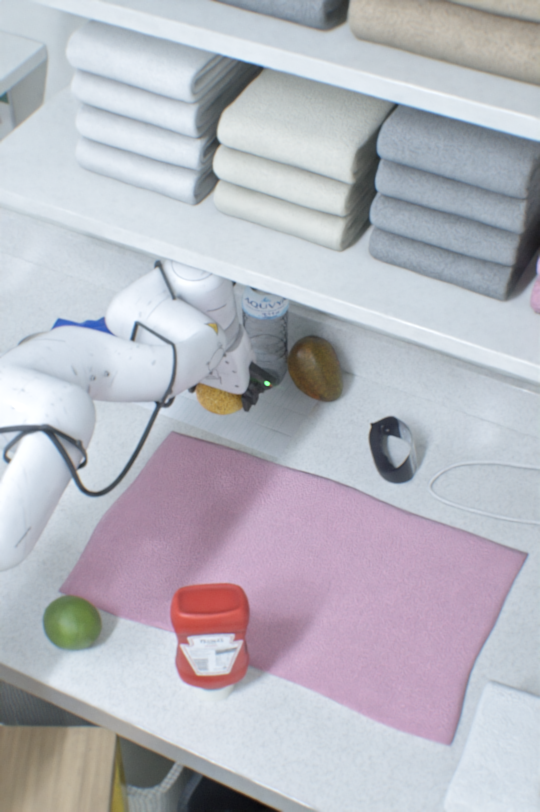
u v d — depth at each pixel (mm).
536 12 1134
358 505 1724
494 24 1172
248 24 1273
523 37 1162
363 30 1225
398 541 1683
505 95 1187
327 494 1737
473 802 1345
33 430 1241
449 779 1456
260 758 1472
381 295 1422
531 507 1730
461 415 1847
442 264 1409
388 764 1468
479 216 1346
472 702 1524
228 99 1508
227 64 1475
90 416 1295
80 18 1731
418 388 1860
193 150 1472
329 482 1752
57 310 1998
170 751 1501
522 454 1796
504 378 1785
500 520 1715
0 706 2123
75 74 1490
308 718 1508
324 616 1603
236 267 1455
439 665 1553
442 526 1700
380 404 1862
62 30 1759
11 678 1572
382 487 1753
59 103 1681
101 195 1545
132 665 1557
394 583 1638
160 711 1514
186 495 1736
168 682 1541
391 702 1518
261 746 1483
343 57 1231
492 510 1726
